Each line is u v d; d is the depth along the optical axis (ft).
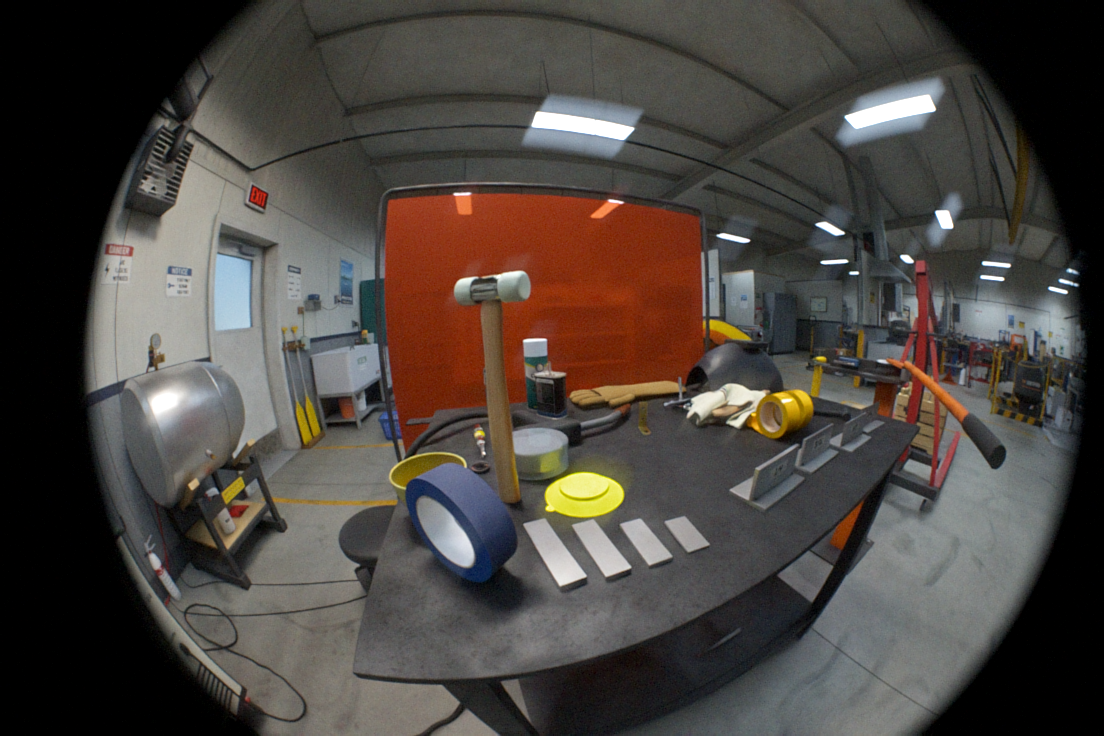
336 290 10.547
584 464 1.632
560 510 1.198
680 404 2.627
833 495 1.043
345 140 4.365
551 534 1.008
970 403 6.974
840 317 23.502
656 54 7.379
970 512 2.096
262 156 3.627
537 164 16.411
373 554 2.384
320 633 1.779
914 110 2.738
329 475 5.836
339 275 10.737
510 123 11.816
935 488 2.874
